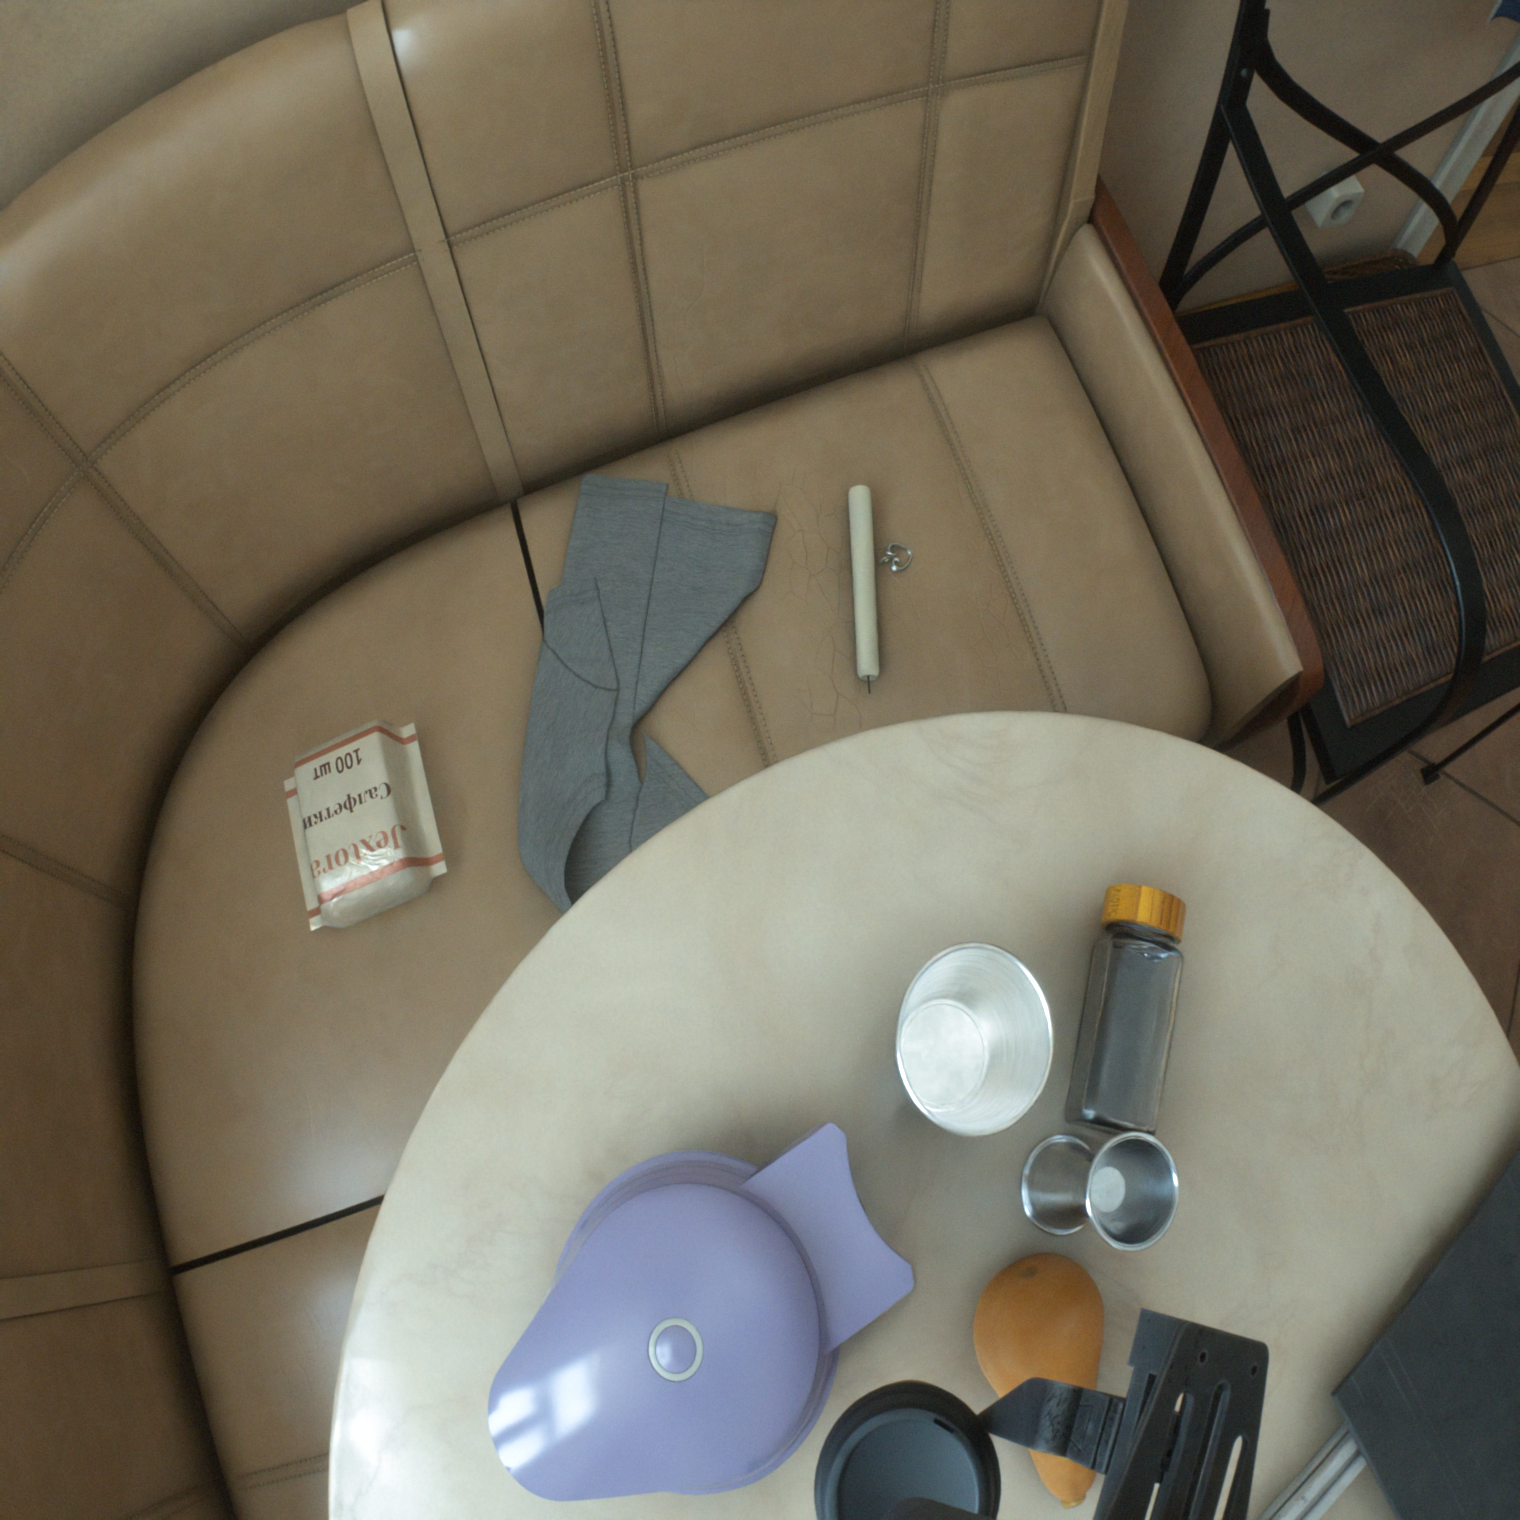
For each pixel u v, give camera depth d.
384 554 0.982
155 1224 0.820
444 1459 0.501
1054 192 0.912
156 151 0.578
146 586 0.800
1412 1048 0.555
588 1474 0.423
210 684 0.924
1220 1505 0.492
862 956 0.571
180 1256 0.793
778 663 0.917
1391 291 1.050
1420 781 1.370
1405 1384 0.481
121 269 0.608
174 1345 0.773
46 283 0.578
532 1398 0.431
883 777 0.597
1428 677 0.932
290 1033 0.832
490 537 0.956
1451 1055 0.553
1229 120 0.787
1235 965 0.569
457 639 0.924
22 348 0.593
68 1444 0.596
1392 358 1.030
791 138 0.775
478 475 0.947
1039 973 0.569
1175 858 0.585
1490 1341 0.484
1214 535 0.879
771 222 0.830
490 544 0.954
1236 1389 0.263
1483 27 1.035
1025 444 0.974
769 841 0.587
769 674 0.917
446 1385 0.511
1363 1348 0.511
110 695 0.808
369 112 0.626
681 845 0.586
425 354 0.809
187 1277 0.788
